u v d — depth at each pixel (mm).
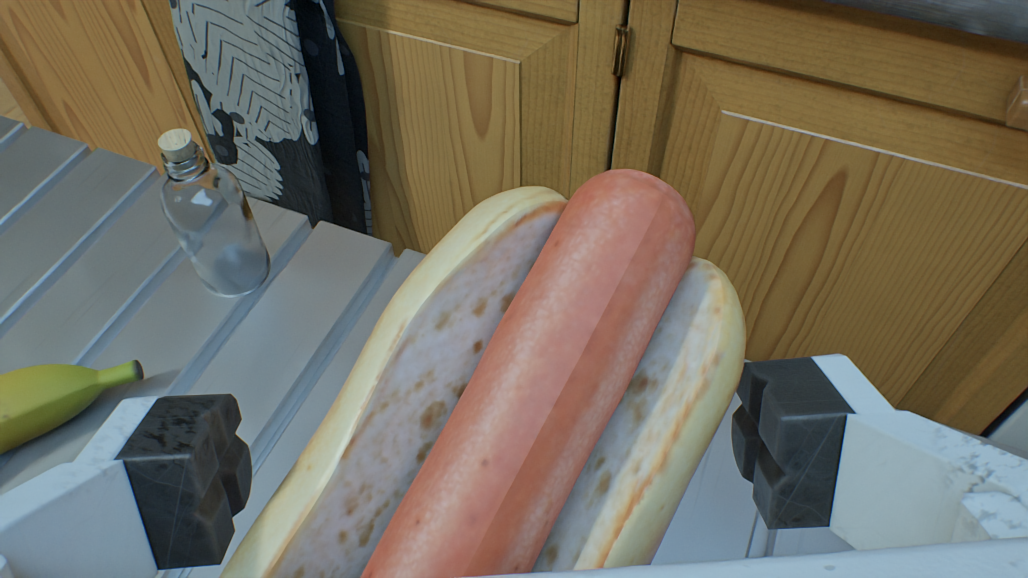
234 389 388
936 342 676
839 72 520
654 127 620
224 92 713
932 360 697
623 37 560
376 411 99
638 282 95
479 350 108
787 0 496
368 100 728
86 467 90
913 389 738
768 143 588
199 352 403
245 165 785
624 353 95
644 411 101
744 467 109
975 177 540
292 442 370
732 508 347
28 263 442
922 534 88
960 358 687
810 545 336
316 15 651
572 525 101
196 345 405
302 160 739
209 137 768
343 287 427
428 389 104
